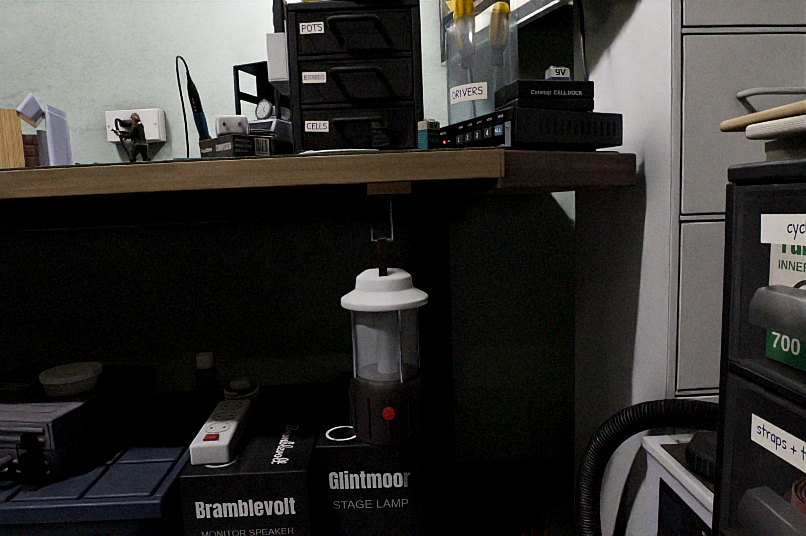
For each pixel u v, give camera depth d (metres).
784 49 0.633
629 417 0.689
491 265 1.217
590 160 0.655
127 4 1.140
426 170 0.588
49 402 0.763
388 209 0.635
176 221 0.633
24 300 1.212
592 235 0.920
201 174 0.585
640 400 0.758
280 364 1.237
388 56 0.756
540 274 1.221
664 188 0.667
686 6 0.626
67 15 1.141
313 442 0.782
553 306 1.230
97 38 1.147
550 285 1.224
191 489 0.695
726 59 0.634
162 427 0.898
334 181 0.588
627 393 0.801
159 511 0.667
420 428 0.625
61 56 1.151
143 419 0.909
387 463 0.737
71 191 0.586
